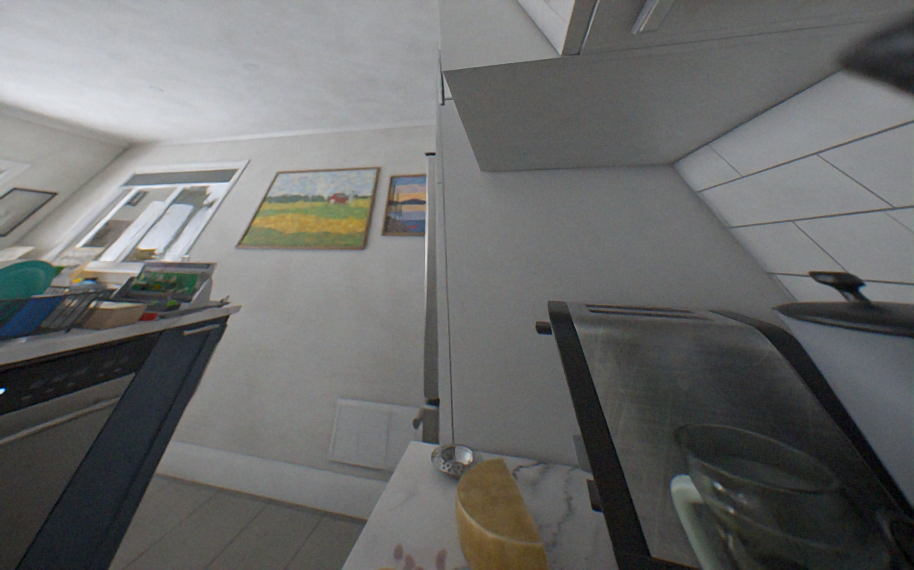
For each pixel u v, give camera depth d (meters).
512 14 0.389
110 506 0.773
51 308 0.765
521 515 0.234
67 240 2.759
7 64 2.225
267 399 1.501
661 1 0.206
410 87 2.451
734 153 0.438
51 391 0.714
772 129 0.372
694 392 0.257
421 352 1.530
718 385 0.257
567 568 0.220
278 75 2.311
